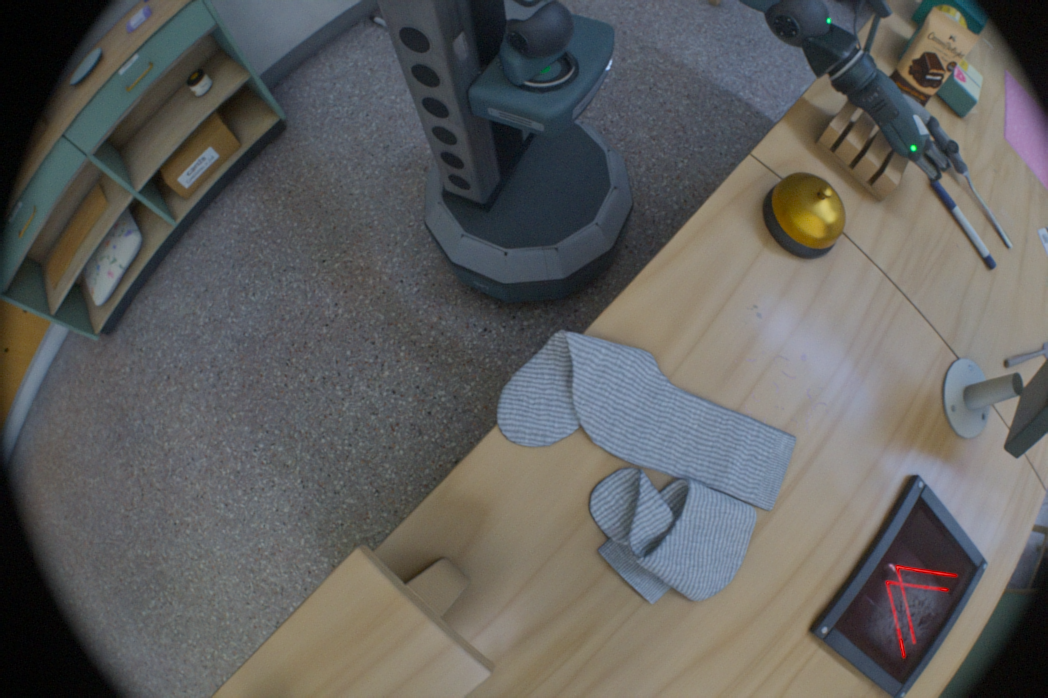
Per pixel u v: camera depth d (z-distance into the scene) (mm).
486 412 1317
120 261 1290
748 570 357
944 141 352
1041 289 412
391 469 1283
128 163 1196
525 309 1386
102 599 1140
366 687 230
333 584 248
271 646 236
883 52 512
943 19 322
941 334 402
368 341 1375
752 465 375
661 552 337
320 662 234
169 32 869
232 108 1540
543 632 350
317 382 1349
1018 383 301
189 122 1213
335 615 243
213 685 1085
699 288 419
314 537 1235
